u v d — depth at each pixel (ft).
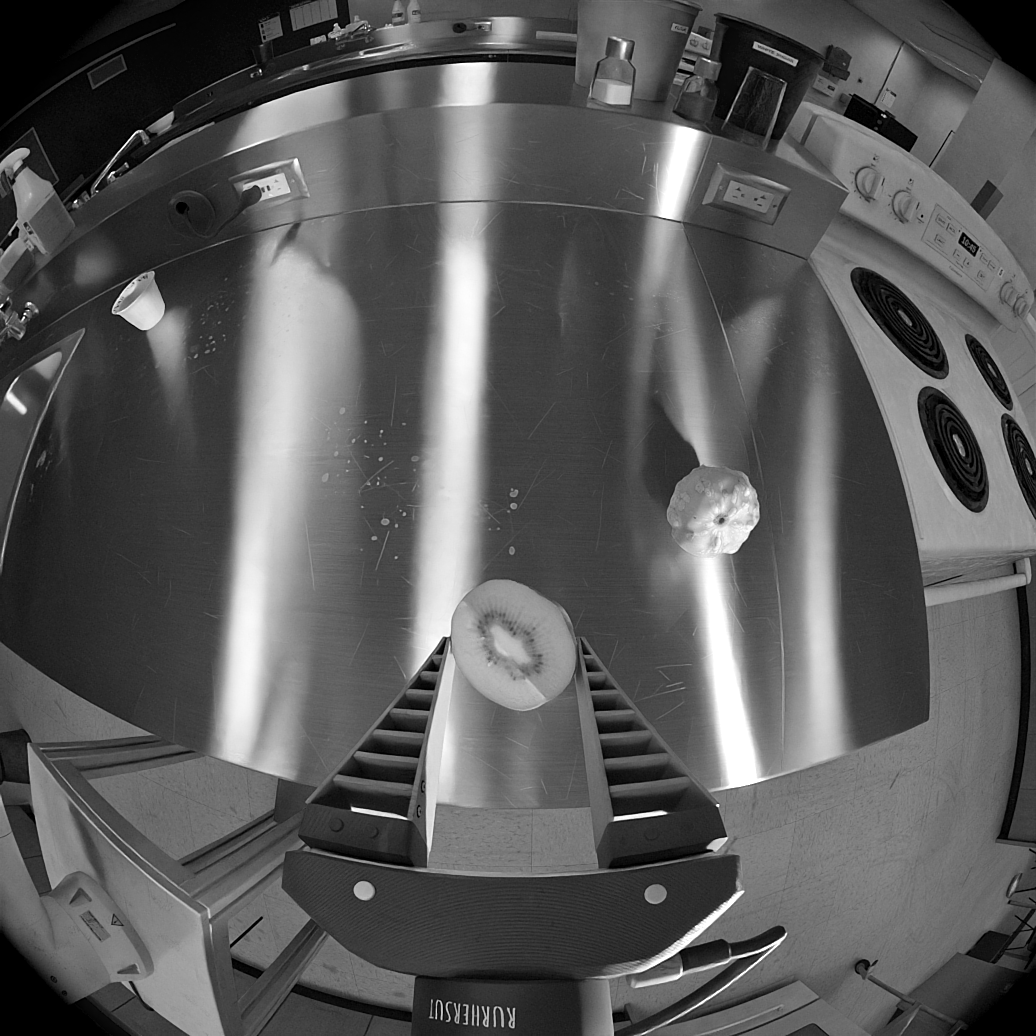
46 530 0.847
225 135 1.028
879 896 2.674
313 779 0.754
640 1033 0.182
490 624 0.574
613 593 0.936
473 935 0.205
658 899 0.228
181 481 0.954
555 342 1.153
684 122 1.010
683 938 0.195
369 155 1.116
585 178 1.288
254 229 1.331
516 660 0.555
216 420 1.022
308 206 1.296
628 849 0.294
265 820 2.427
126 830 0.619
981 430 1.293
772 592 0.957
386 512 0.964
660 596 0.940
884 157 0.910
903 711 0.855
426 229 1.324
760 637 0.919
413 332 1.142
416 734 0.425
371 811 0.383
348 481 0.983
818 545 1.006
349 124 0.954
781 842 3.143
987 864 2.354
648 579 0.951
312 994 2.029
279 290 1.203
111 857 0.480
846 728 0.844
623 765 0.396
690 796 0.364
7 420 1.116
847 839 3.088
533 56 3.921
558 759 0.814
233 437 1.006
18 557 0.787
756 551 0.989
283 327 1.141
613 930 0.208
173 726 0.740
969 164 2.270
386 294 1.194
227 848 1.751
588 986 0.169
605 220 1.400
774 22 4.788
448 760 0.799
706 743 0.834
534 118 1.023
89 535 0.869
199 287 1.228
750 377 1.171
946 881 2.491
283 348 1.112
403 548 0.940
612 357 1.148
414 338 1.134
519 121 1.036
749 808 3.299
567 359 1.135
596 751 0.409
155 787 2.818
